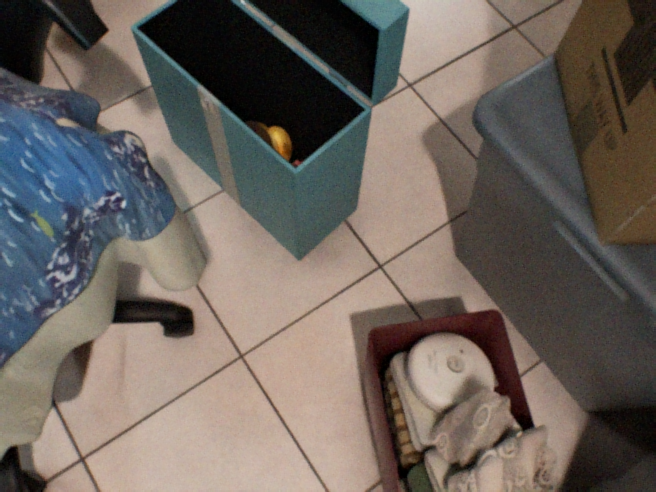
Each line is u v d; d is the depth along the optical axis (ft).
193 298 3.685
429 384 2.663
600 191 2.249
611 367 2.865
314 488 3.269
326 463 3.322
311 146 3.752
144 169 2.158
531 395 3.499
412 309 3.699
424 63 4.462
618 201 2.123
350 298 3.710
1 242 1.765
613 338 2.695
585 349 2.994
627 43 2.030
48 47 4.435
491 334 2.861
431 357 2.749
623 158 2.079
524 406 2.593
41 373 2.301
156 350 3.551
